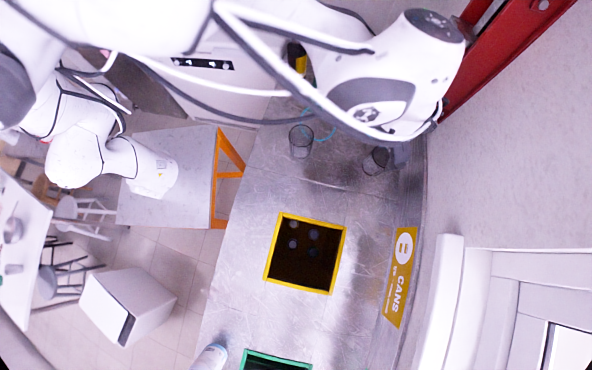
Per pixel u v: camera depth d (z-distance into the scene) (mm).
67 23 66
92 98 241
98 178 1452
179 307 1152
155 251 1277
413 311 326
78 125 276
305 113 622
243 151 1548
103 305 737
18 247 556
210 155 654
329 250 1134
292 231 1321
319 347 407
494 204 221
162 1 81
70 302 759
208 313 430
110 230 1306
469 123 307
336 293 455
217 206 1405
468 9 231
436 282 247
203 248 1304
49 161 239
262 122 228
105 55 866
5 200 634
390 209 526
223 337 410
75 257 1199
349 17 216
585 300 94
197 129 688
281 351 402
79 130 278
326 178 554
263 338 413
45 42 85
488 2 203
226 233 502
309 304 446
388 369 293
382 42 167
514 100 203
